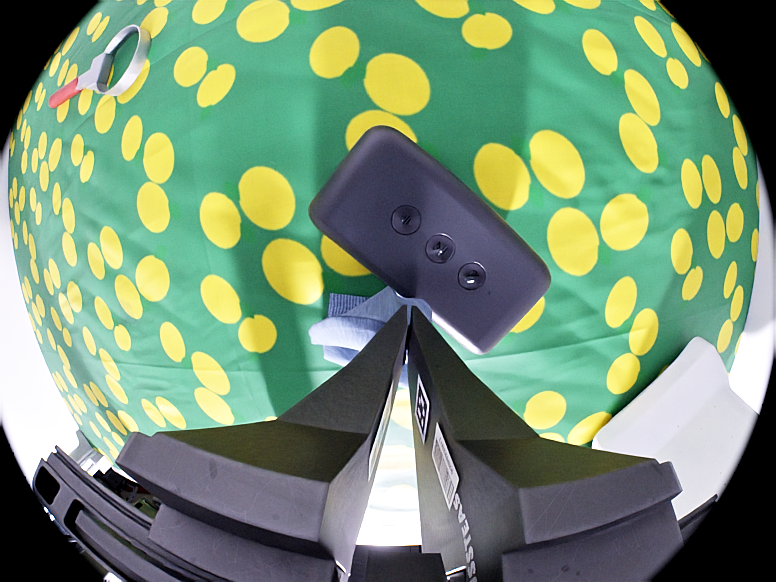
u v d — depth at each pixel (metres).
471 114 0.169
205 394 0.266
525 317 0.207
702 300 0.179
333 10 0.151
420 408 0.067
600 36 0.129
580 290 0.196
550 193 0.178
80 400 0.345
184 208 0.208
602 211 0.176
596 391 0.221
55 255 0.247
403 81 0.167
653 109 0.140
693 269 0.173
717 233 0.156
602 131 0.157
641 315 0.194
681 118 0.134
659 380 0.190
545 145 0.169
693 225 0.162
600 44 0.132
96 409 0.337
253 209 0.203
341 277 0.212
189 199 0.205
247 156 0.192
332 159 0.188
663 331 0.195
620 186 0.167
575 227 0.183
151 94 0.178
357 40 0.159
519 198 0.182
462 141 0.176
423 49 0.157
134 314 0.249
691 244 0.167
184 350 0.252
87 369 0.303
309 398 0.050
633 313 0.195
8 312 0.253
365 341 0.100
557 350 0.212
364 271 0.209
